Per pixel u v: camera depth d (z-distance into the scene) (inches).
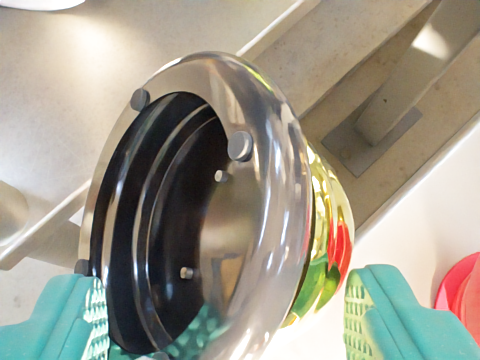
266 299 4.23
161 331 6.15
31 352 3.90
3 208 12.06
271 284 4.22
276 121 4.51
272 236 4.21
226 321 4.31
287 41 29.65
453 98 36.53
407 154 35.66
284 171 4.33
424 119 36.17
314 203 5.08
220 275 4.45
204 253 5.91
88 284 4.92
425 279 10.48
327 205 5.14
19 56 14.38
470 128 11.15
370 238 10.59
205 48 14.61
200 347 4.46
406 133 35.94
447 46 22.71
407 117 35.90
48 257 16.70
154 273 6.56
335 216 5.27
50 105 14.16
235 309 4.27
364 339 4.87
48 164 13.85
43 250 15.72
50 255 16.62
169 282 6.29
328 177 5.39
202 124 6.39
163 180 6.81
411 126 35.82
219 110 4.91
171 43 14.61
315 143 35.58
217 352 4.36
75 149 13.95
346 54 29.63
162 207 6.71
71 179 13.80
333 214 5.21
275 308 4.30
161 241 6.58
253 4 14.91
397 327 4.22
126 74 14.39
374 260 10.51
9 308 32.91
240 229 4.38
